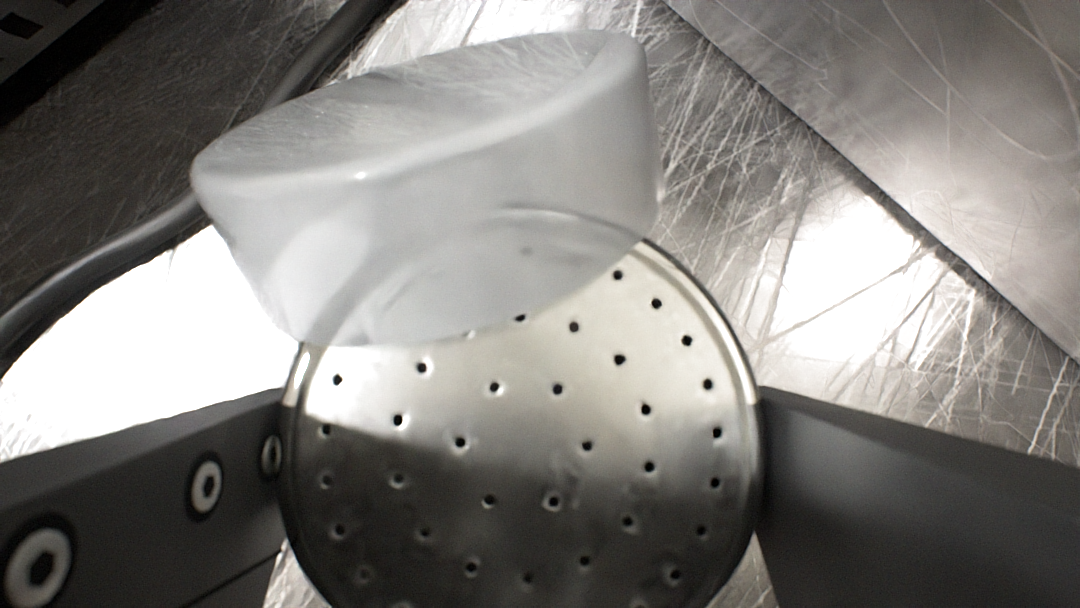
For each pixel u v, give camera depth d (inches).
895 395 5.52
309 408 3.23
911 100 4.61
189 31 5.67
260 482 3.13
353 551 3.14
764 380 5.48
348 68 5.70
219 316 5.30
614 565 3.18
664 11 5.96
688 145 5.77
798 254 5.67
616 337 3.35
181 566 2.37
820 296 5.62
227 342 5.27
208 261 5.36
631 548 3.20
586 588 3.16
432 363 3.29
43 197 5.37
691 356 3.36
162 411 5.16
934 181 5.10
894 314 5.63
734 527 3.23
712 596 3.17
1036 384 5.61
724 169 5.75
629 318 3.37
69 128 5.47
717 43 5.76
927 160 4.97
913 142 4.93
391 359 3.29
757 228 5.68
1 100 5.48
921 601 2.08
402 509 3.18
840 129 5.46
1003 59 3.81
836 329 5.58
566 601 3.15
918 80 4.42
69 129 5.47
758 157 5.79
